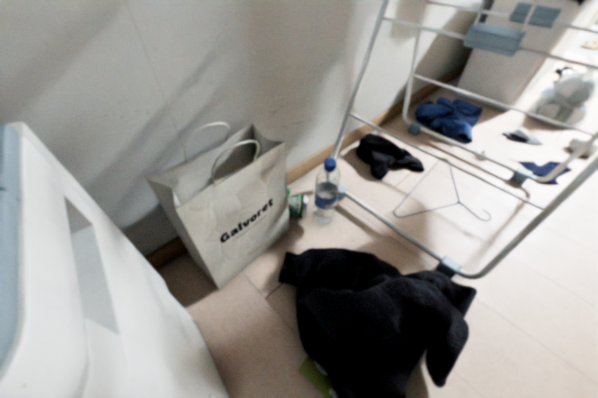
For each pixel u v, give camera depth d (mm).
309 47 601
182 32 403
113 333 165
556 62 1538
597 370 502
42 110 341
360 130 994
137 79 396
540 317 571
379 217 718
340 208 785
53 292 129
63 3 303
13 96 316
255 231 595
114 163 440
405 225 743
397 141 1028
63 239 167
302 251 682
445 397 473
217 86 495
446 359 436
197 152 546
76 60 337
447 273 622
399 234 721
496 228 738
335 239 709
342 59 706
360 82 649
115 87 382
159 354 225
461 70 1470
